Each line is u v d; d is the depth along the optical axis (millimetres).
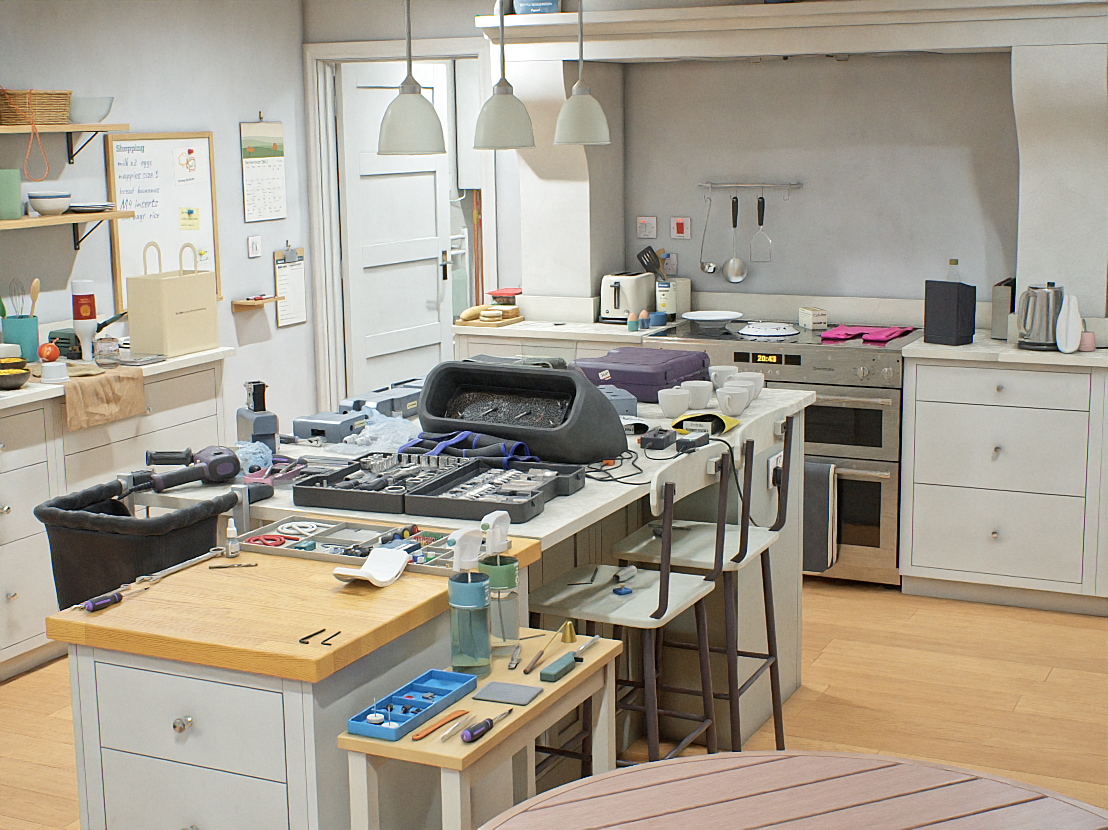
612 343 6296
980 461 5749
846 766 2563
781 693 4896
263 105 7136
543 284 6661
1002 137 6114
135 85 6387
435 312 8248
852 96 6334
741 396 4512
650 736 3665
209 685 2726
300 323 7494
